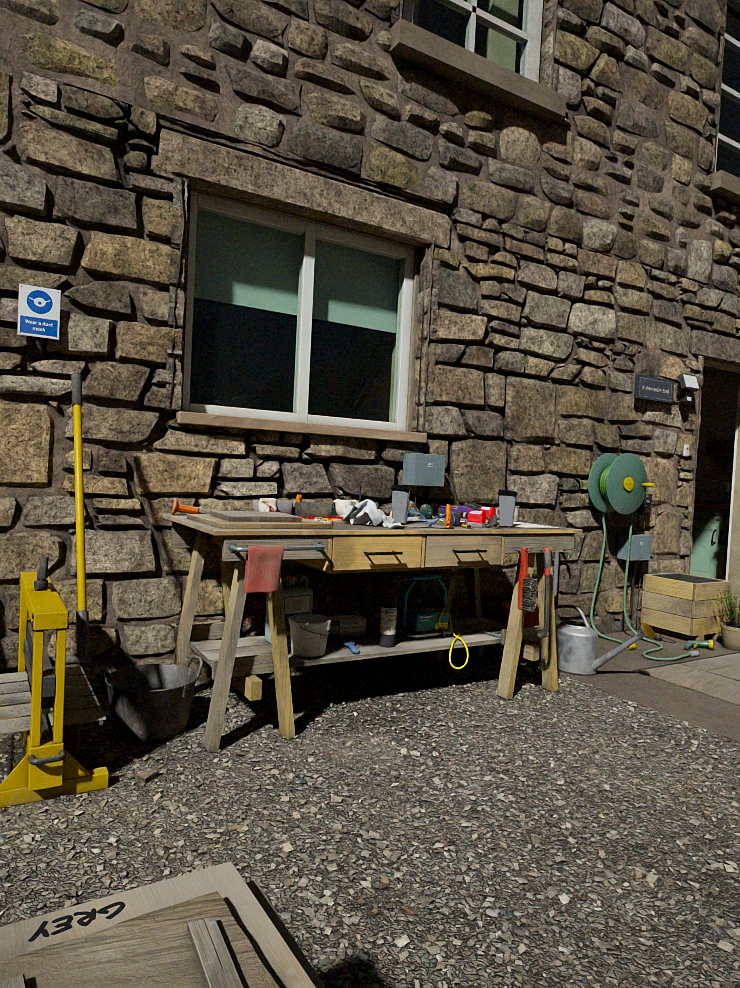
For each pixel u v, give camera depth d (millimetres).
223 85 3032
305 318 3415
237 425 3084
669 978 1372
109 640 2886
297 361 3436
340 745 2464
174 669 2681
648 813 2059
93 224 2778
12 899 1518
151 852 1717
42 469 2716
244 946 713
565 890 1651
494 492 3951
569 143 4125
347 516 2788
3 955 710
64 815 1881
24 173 2624
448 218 3694
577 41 4117
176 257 2939
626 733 2715
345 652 2771
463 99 3729
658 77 4542
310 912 1513
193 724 2591
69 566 2801
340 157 3323
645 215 4542
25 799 1933
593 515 4413
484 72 3659
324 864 1699
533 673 3474
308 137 3236
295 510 3069
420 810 2005
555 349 4169
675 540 4889
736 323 5143
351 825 1906
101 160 2774
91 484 2811
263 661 2498
